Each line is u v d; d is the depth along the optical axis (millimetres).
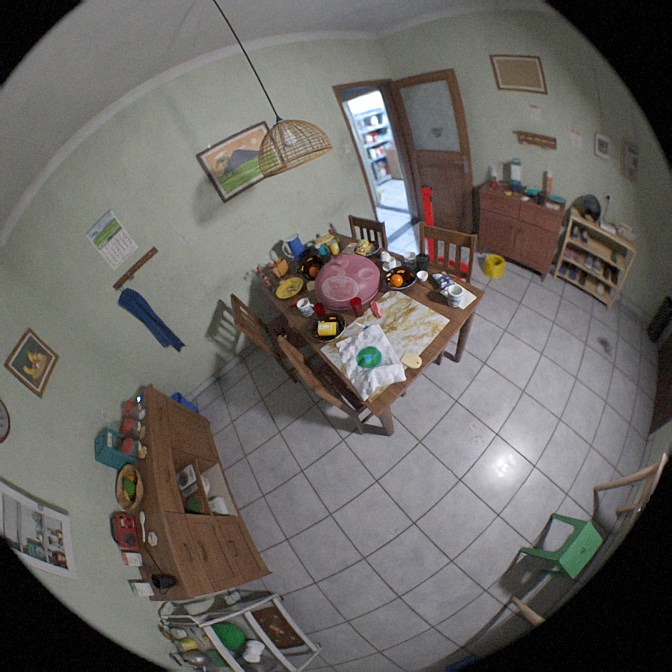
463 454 1072
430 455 1170
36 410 550
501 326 1513
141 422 1220
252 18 601
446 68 1135
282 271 1864
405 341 1028
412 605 453
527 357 1237
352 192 2225
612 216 623
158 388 2014
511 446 932
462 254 2246
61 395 832
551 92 493
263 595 714
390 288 1306
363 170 2147
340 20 870
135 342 1690
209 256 1781
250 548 960
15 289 657
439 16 613
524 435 922
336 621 481
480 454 1014
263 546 1040
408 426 1371
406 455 1239
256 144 1517
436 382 1496
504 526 600
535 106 743
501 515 665
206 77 1004
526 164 1252
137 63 496
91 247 1157
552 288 1426
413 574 637
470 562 538
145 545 545
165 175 1278
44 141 389
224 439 1823
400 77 1603
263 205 1826
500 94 946
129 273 1427
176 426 1458
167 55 606
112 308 1450
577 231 1034
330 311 1372
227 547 836
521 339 1349
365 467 1290
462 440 1136
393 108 1985
